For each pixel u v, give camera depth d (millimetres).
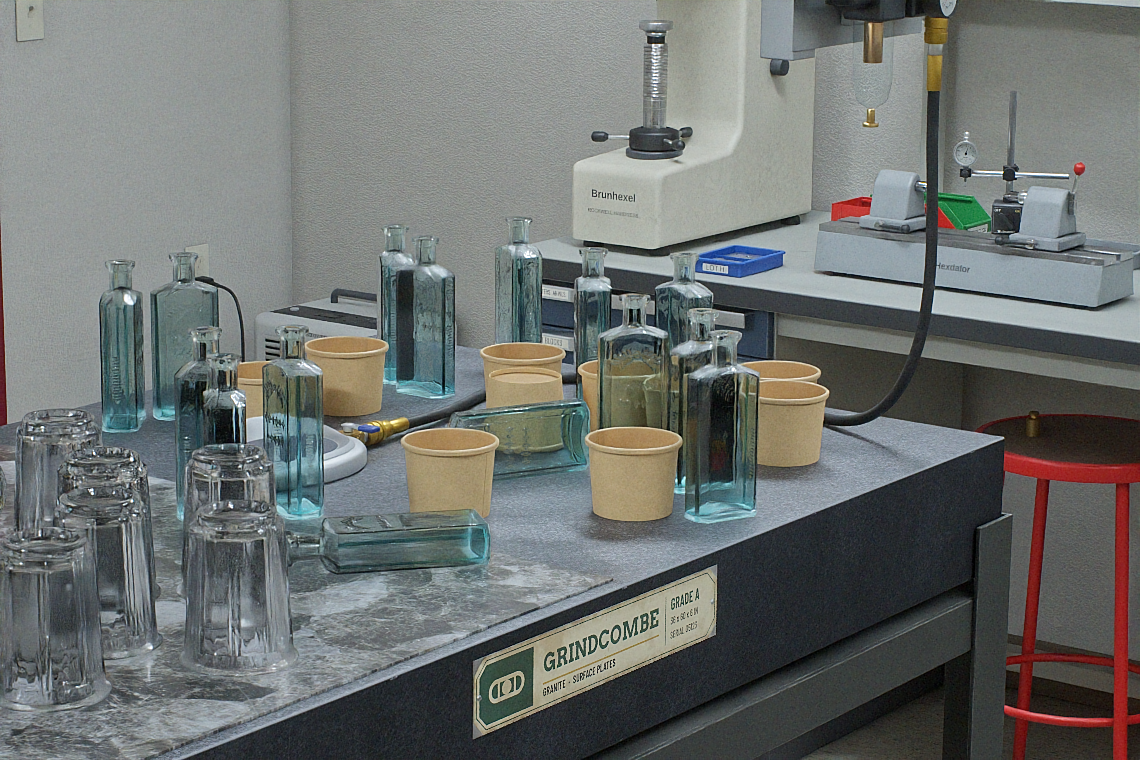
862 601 3002
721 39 5027
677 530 2822
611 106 5689
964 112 5215
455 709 2455
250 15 6065
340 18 6075
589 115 5725
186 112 5950
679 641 2724
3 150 5558
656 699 2708
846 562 2963
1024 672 4841
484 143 5898
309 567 2677
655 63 4942
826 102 5388
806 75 5183
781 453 3068
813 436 3077
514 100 5832
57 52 5637
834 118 5383
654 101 4956
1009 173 4609
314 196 6205
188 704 2296
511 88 5832
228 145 6065
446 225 5996
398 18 5979
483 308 5974
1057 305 4512
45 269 5691
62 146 5682
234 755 2232
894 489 3024
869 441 3187
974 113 5203
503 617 2530
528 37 5783
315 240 6225
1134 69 4999
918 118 5275
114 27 5751
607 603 2620
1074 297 4482
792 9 2866
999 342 4386
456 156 5948
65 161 5694
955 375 5215
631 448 2923
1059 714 5210
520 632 2516
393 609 2550
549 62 5762
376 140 6072
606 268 4813
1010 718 5187
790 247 5006
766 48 2903
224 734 2235
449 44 5909
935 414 5174
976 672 3216
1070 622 5262
